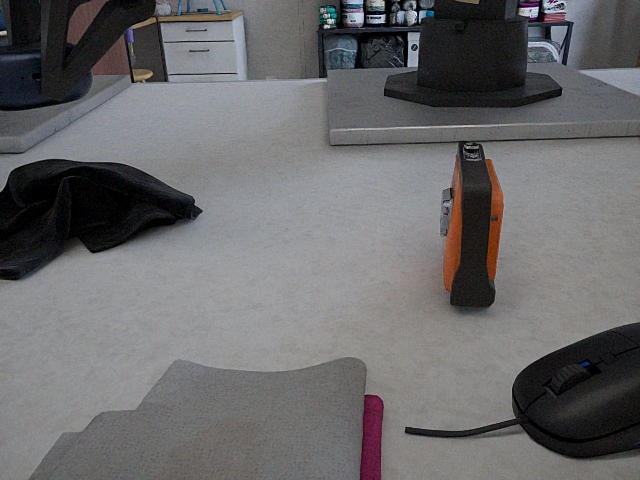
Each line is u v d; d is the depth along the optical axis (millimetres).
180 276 333
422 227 386
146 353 268
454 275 282
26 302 312
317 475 175
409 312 293
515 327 279
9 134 567
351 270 334
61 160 413
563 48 3925
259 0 3833
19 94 305
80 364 262
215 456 189
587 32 3879
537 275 324
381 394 238
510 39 634
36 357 268
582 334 272
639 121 554
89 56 306
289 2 3834
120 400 239
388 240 369
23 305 310
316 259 348
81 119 690
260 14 3871
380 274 329
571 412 204
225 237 380
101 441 204
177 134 619
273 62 4005
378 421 214
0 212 407
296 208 422
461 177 272
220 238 379
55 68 302
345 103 658
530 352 261
